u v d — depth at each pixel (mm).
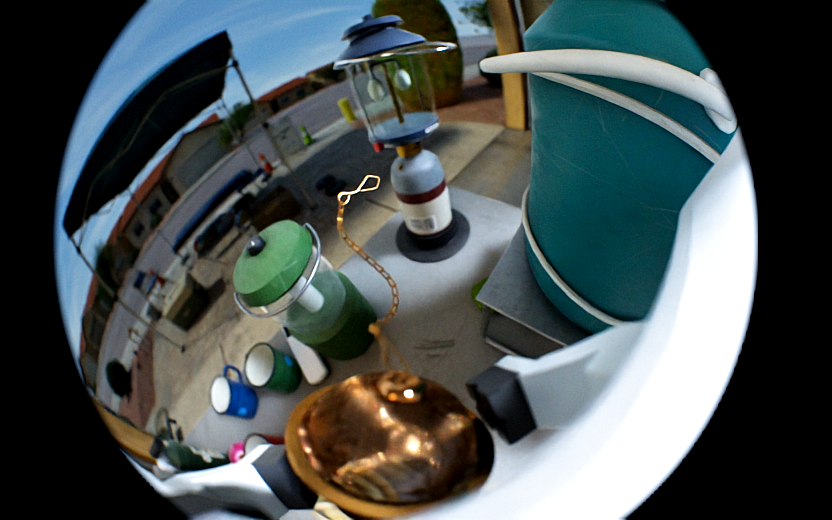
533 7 1131
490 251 423
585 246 111
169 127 1770
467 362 299
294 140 3743
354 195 2150
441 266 433
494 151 2060
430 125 289
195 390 1000
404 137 285
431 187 363
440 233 437
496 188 1667
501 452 187
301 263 220
